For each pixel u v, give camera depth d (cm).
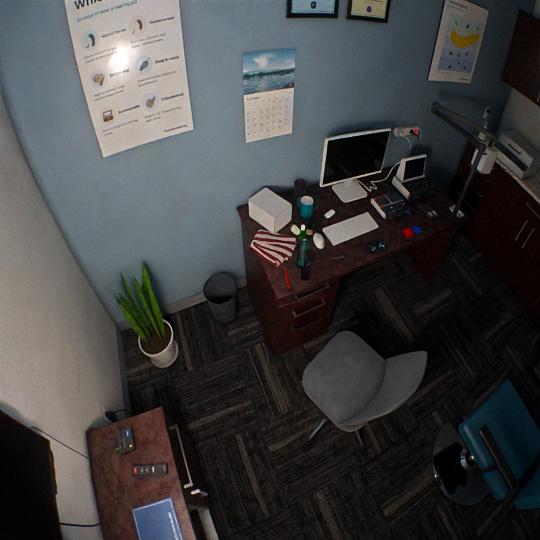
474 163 158.6
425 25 152.9
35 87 90.4
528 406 181.0
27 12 68.0
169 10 100.0
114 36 96.1
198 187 168.6
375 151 187.4
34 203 111.4
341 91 166.2
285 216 176.0
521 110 225.6
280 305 163.7
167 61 114.8
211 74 129.3
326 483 159.6
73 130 112.9
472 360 208.4
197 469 148.1
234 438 174.4
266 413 185.3
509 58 194.1
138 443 108.6
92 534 77.2
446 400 190.0
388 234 179.8
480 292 249.5
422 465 163.8
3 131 84.0
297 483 159.5
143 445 108.4
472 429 129.9
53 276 120.5
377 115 189.7
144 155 140.3
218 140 154.9
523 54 178.8
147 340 188.9
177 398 187.3
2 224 80.8
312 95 160.6
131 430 109.7
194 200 173.0
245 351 211.3
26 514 42.9
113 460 102.5
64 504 70.1
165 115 131.2
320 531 142.3
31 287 96.8
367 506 150.5
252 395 192.2
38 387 83.3
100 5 84.3
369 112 185.3
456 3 145.4
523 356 208.2
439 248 229.7
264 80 142.6
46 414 82.6
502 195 231.5
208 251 204.8
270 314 182.9
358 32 143.2
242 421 181.4
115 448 105.7
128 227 162.5
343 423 134.7
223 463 164.6
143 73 113.1
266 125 161.1
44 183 119.5
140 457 105.2
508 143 215.2
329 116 175.1
